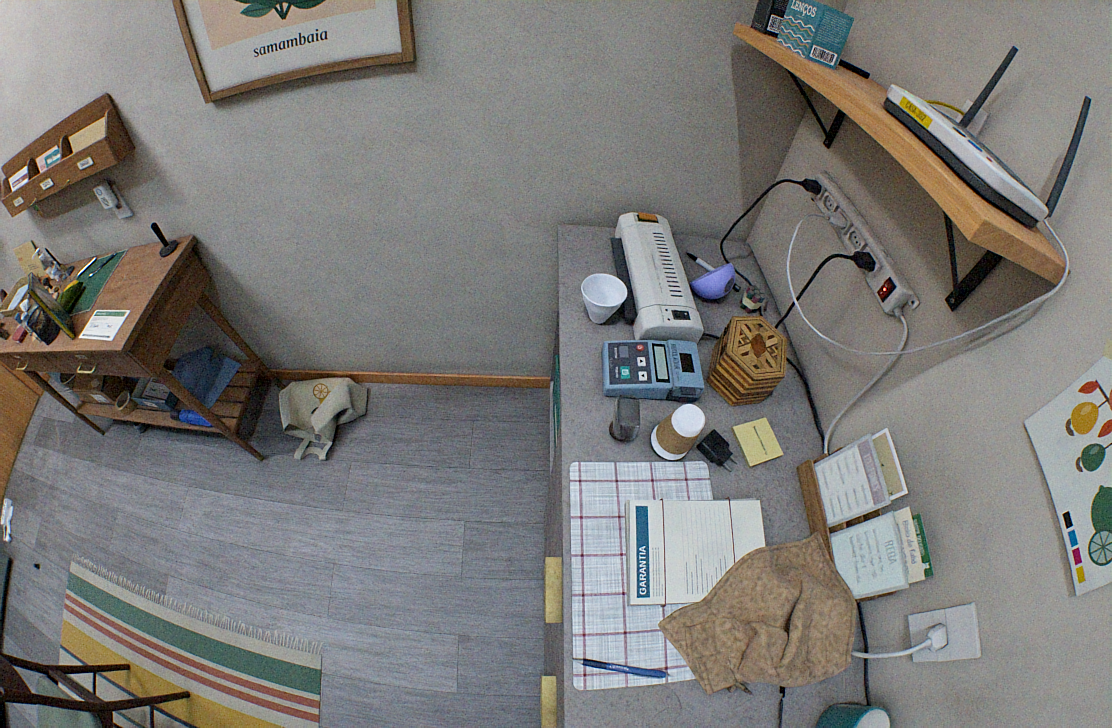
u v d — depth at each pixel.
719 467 0.627
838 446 0.626
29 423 1.195
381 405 1.505
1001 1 0.153
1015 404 0.283
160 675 0.811
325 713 0.900
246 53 0.497
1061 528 0.194
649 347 0.692
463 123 0.720
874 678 0.419
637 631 0.487
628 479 0.607
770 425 0.674
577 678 0.450
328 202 0.855
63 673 0.452
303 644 1.012
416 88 0.645
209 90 0.535
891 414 0.502
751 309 0.805
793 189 0.742
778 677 0.385
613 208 0.910
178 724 0.729
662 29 0.550
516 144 0.768
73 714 0.358
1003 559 0.266
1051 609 0.178
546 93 0.671
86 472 1.155
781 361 0.634
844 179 0.577
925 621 0.356
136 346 0.710
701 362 0.738
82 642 0.750
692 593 0.492
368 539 1.233
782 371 0.623
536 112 0.706
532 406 1.548
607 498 0.589
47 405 1.282
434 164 0.798
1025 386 0.269
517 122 0.724
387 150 0.757
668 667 0.460
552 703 0.569
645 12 0.525
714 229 0.950
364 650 1.036
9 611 0.627
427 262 1.047
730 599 0.484
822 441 0.662
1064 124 0.153
